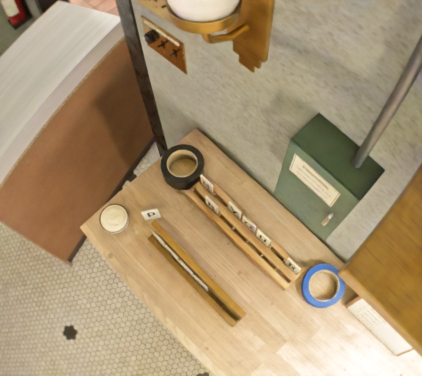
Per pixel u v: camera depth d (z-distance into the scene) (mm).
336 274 910
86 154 1518
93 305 1785
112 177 1833
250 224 926
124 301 1793
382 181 602
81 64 1192
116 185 1915
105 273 1849
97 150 1584
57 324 1743
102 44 1234
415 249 352
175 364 1669
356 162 563
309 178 635
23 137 1105
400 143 503
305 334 878
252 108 793
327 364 843
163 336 1724
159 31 843
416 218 365
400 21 352
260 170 991
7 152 1063
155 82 1130
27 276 1842
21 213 1275
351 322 883
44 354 1675
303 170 633
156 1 742
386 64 422
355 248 855
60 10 1418
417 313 325
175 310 913
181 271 921
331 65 511
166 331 1734
